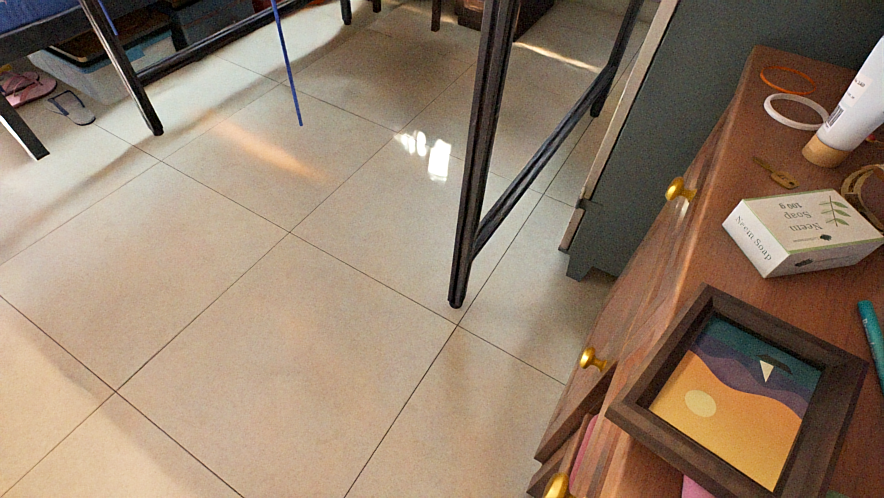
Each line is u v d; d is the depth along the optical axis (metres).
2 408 1.024
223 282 1.256
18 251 1.299
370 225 1.404
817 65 0.605
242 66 1.949
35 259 1.283
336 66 1.973
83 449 0.976
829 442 0.259
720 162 0.473
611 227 1.097
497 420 1.044
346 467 0.971
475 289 1.268
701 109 0.811
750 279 0.379
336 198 1.473
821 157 0.468
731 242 0.404
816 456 0.254
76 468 0.953
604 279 1.304
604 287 1.287
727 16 0.702
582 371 0.847
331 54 2.035
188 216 1.403
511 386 1.096
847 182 0.436
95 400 1.042
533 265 1.328
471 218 0.933
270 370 1.101
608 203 1.054
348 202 1.463
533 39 2.182
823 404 0.281
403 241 1.369
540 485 0.872
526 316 1.219
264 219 1.406
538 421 1.046
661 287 0.527
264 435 1.007
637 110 0.874
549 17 2.333
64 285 1.233
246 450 0.986
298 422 1.027
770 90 0.563
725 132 0.516
